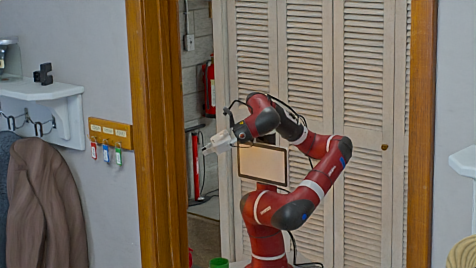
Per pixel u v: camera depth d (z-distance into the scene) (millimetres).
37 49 2676
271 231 3449
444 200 1829
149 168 2427
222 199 4946
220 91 4780
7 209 2708
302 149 3572
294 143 3543
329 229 4527
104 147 2503
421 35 1767
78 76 2568
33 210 2517
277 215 3256
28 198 2516
